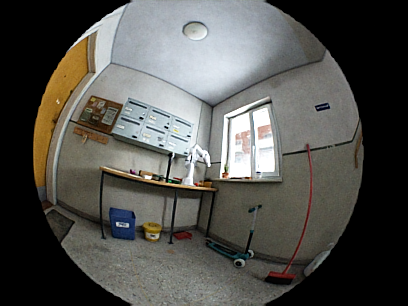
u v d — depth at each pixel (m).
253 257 0.638
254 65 1.002
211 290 0.247
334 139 0.344
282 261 0.358
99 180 0.861
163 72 1.376
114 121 1.045
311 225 0.353
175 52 0.999
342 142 0.244
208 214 1.466
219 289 0.252
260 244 0.690
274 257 0.464
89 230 0.446
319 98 0.465
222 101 1.964
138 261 0.449
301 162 0.669
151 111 1.149
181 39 0.782
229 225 1.114
